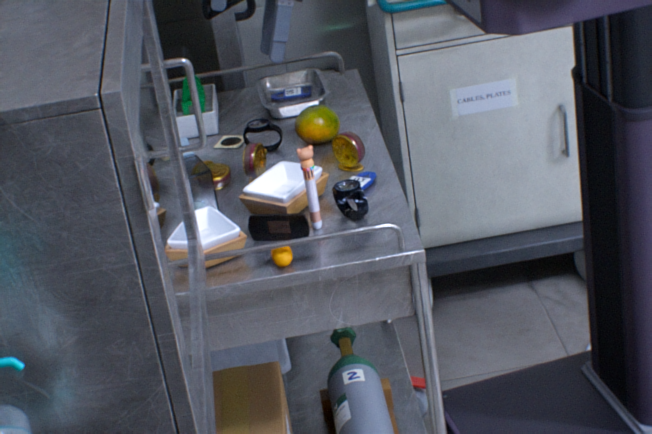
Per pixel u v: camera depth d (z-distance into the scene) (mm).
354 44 3810
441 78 3299
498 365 3306
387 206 2240
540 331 3411
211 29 3750
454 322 3505
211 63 3793
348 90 2707
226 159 2498
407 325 3525
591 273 2649
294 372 2930
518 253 3450
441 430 2244
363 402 2583
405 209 2221
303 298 2138
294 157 2463
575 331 3388
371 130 2519
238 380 2565
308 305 2144
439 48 3271
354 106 2631
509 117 3362
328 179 2362
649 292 2453
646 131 2313
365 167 2383
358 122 2560
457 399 2785
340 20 3776
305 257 2127
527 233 3497
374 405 2580
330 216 2237
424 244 3492
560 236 3459
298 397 2845
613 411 2675
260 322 2149
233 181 2410
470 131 3368
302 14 3758
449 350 3394
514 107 3351
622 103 2321
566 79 3333
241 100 2742
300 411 2800
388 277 2137
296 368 2942
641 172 2347
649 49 2265
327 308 2150
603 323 2651
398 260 2097
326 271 2092
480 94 3327
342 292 2140
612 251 2515
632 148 2333
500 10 2076
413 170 3398
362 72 3849
